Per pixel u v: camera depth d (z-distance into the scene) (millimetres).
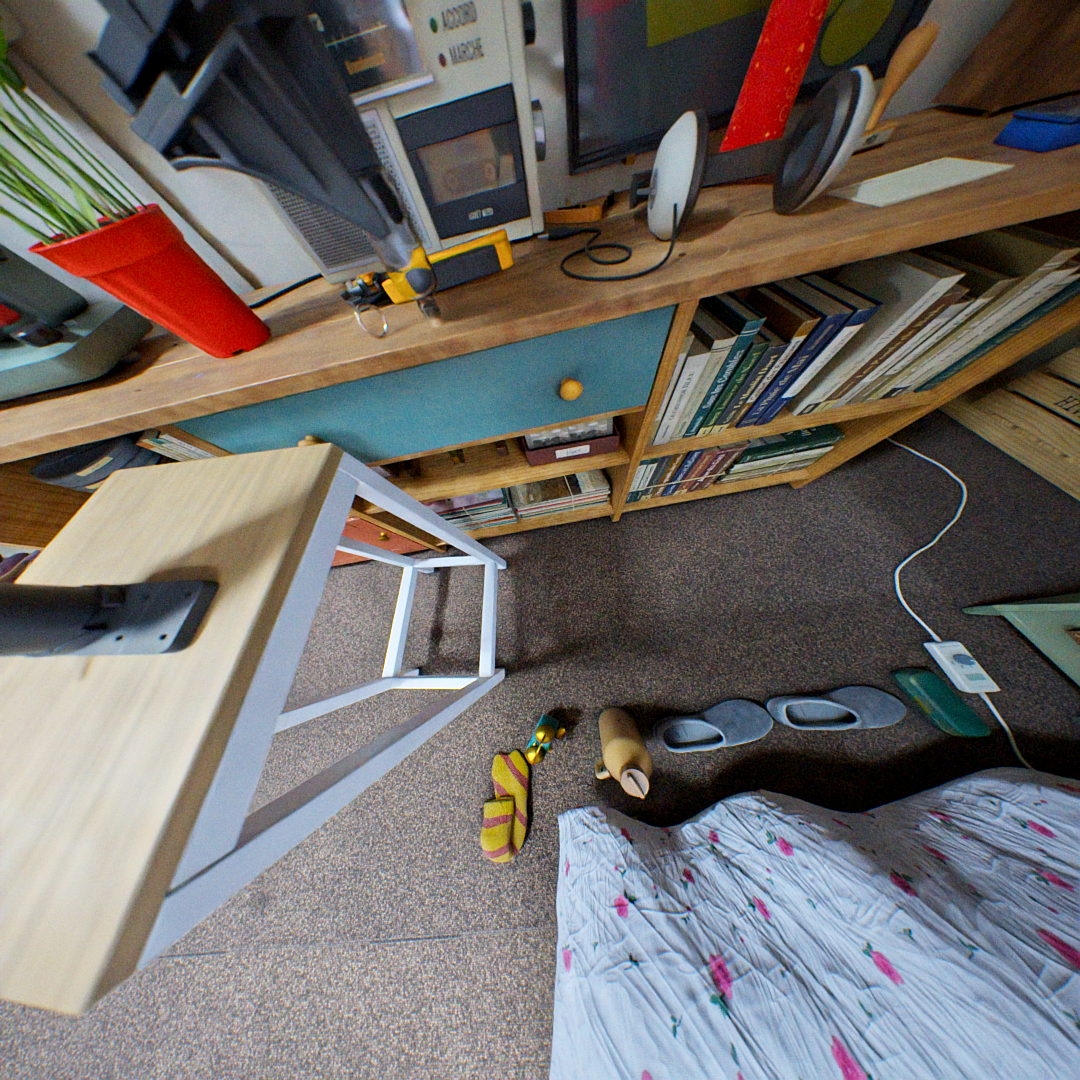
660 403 404
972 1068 226
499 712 709
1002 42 285
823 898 324
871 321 387
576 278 270
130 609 200
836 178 289
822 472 768
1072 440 730
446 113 245
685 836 449
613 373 339
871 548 756
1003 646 619
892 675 614
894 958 275
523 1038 476
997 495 771
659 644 726
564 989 324
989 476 798
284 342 308
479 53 222
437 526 464
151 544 244
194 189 328
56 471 527
